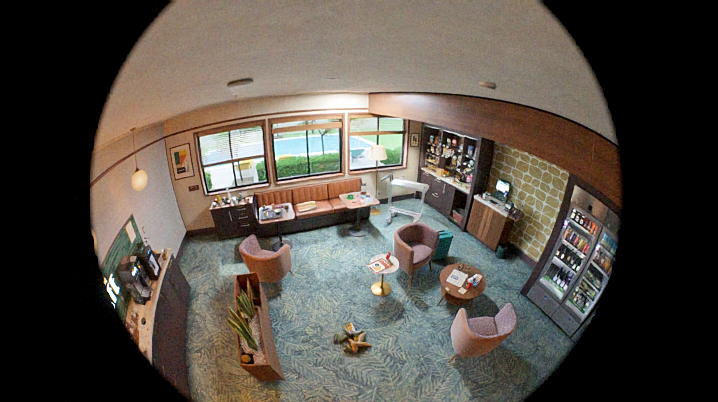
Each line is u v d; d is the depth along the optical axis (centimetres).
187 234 387.7
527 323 192.0
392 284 315.5
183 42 23.0
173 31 15.6
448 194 474.8
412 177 574.4
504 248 347.9
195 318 207.1
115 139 113.9
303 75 127.6
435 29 35.3
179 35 18.7
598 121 40.0
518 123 156.6
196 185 368.1
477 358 171.2
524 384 91.7
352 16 32.5
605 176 64.5
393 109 365.6
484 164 384.9
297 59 74.2
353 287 311.0
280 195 440.9
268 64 75.5
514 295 253.4
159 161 279.3
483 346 141.6
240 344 144.0
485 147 368.3
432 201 534.0
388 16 31.7
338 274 336.7
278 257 269.0
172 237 307.1
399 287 308.9
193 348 156.4
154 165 257.7
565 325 132.3
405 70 105.0
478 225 395.1
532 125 141.0
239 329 137.9
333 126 446.0
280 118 394.3
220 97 189.8
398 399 140.0
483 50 41.1
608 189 61.4
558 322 151.6
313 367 183.0
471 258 357.5
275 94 337.5
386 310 269.0
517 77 57.1
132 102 41.3
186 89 78.0
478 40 34.7
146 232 207.2
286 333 225.8
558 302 168.0
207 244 377.6
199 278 285.8
